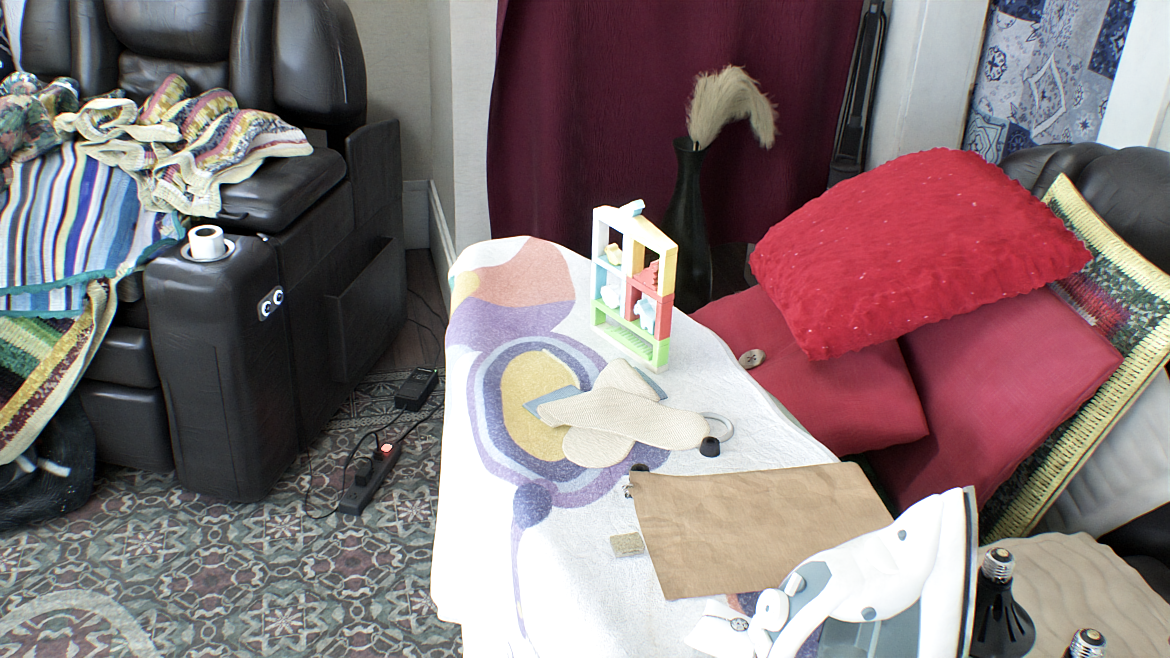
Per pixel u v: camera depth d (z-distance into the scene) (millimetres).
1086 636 814
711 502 1235
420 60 3387
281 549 2430
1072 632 1258
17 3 2947
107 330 2357
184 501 2553
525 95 2921
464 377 1426
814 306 1505
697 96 2924
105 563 2373
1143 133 2144
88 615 2245
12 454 2447
